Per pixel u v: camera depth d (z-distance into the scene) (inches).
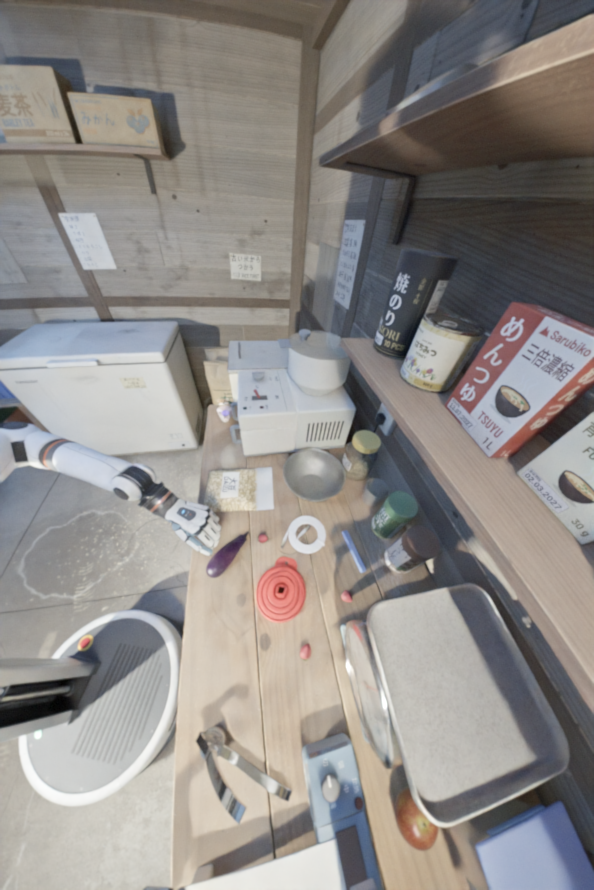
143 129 34.27
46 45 28.57
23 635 37.48
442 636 12.30
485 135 9.41
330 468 29.70
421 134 10.59
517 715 10.11
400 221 21.84
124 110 32.24
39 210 42.05
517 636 14.81
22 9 25.54
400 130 10.52
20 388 45.73
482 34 12.28
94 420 55.35
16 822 23.46
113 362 46.28
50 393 48.02
